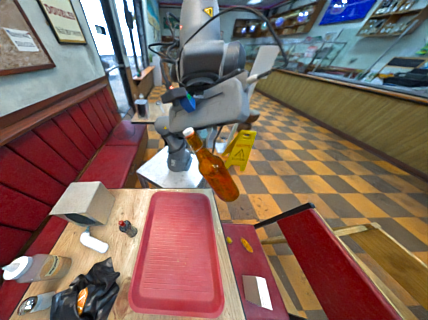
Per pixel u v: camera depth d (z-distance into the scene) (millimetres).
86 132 1150
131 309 351
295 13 5311
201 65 199
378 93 2041
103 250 430
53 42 944
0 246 580
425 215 1318
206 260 435
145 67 4066
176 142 672
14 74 716
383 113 2015
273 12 6491
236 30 7920
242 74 188
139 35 3393
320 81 2891
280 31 6336
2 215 591
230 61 288
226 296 375
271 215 1274
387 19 3142
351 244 1100
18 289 557
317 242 466
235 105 186
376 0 3266
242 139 1483
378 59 2157
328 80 2710
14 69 700
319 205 1372
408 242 1123
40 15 853
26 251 661
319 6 4494
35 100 824
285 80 3813
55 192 844
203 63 195
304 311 808
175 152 699
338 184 1599
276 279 730
